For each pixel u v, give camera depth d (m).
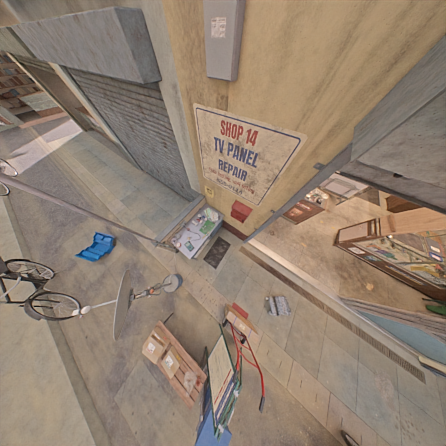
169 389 1.542
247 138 0.834
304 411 1.448
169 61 0.767
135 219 2.972
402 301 2.064
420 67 0.305
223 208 2.022
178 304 2.048
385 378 1.588
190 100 0.887
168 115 1.264
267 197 1.155
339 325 1.896
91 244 2.613
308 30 0.400
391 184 0.519
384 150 0.300
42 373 1.517
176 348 1.460
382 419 1.410
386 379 1.583
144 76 0.807
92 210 3.113
